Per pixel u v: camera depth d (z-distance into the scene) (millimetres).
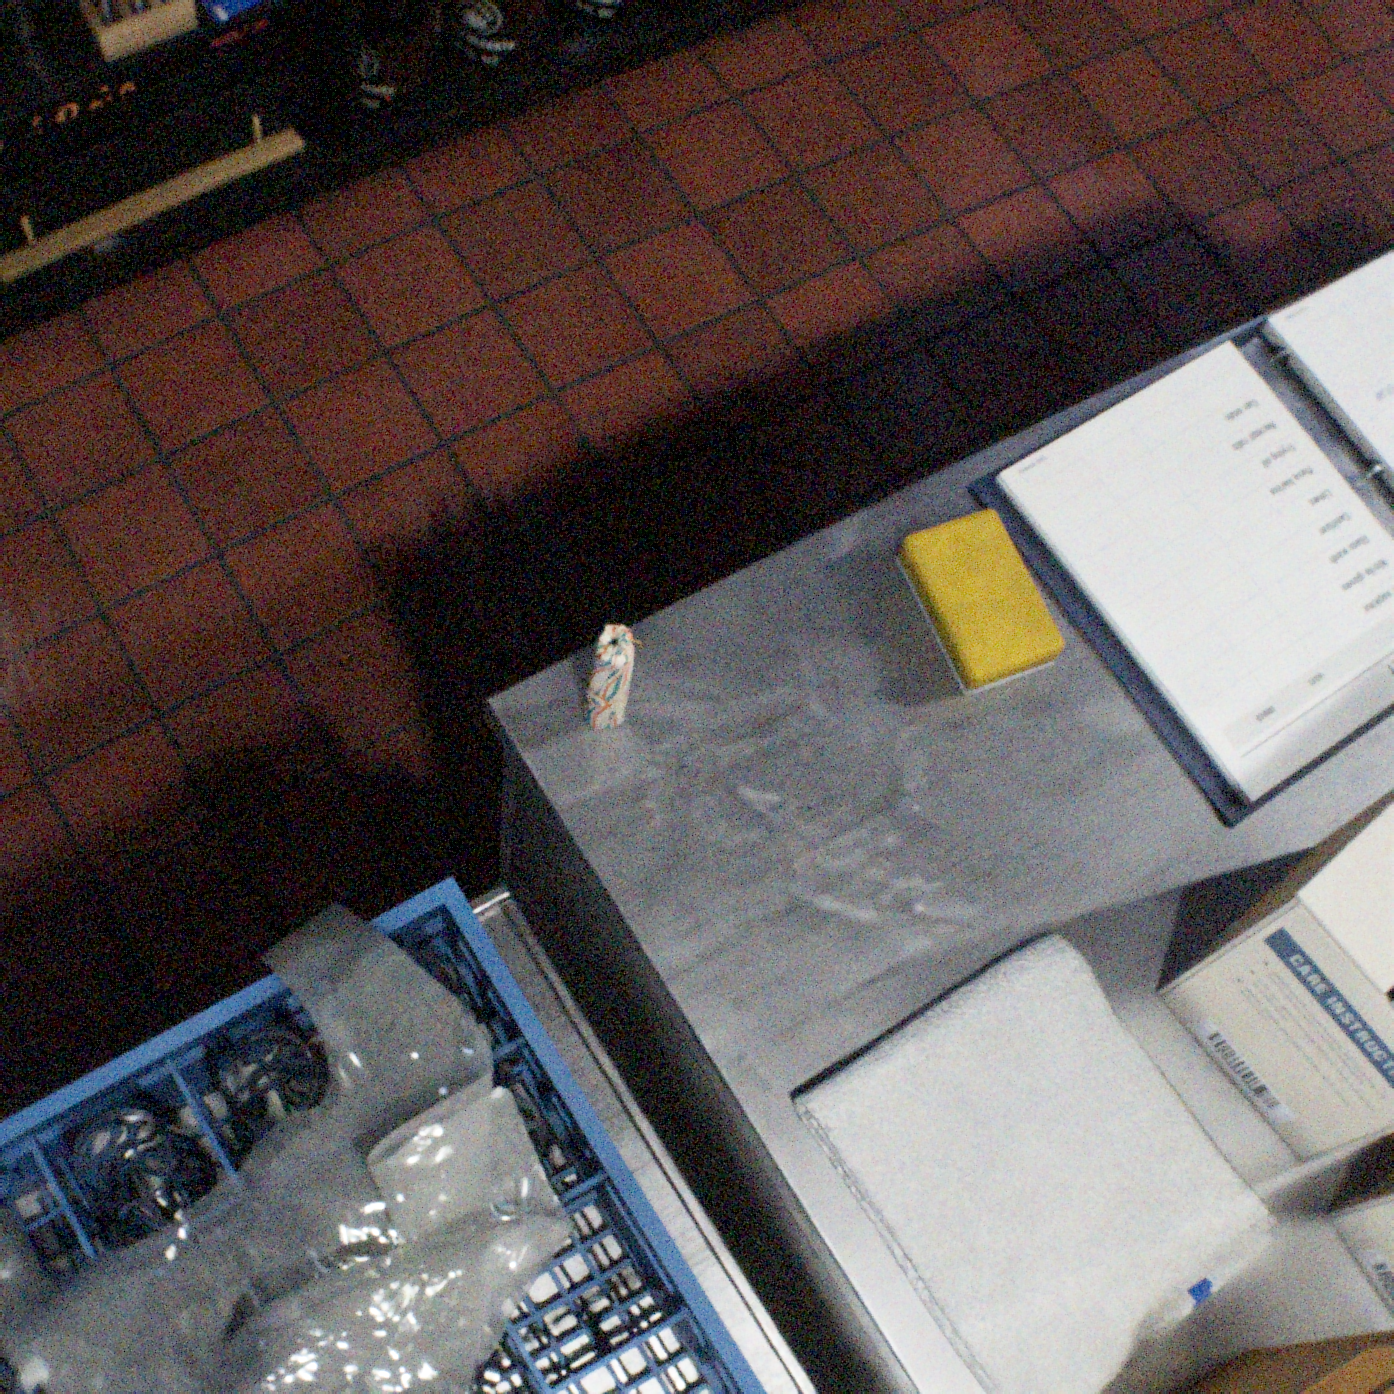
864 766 1186
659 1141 1245
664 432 2267
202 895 2046
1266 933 1004
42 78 1821
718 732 1182
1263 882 1193
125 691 2102
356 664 2140
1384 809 996
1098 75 2512
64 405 2196
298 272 2280
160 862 2051
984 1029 1121
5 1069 1968
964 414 2320
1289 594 1238
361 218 2312
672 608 1203
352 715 2122
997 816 1186
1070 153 2463
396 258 2300
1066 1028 1128
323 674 2133
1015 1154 1105
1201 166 2484
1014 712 1208
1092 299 2394
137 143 2034
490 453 2234
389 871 2076
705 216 2366
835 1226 1102
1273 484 1260
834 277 2359
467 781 2115
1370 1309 1121
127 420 2199
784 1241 1200
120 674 2107
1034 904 1172
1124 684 1219
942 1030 1116
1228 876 1192
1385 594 1245
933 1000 1147
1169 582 1234
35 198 2019
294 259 2285
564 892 1261
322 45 2062
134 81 2071
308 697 2123
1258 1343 1108
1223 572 1239
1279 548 1247
